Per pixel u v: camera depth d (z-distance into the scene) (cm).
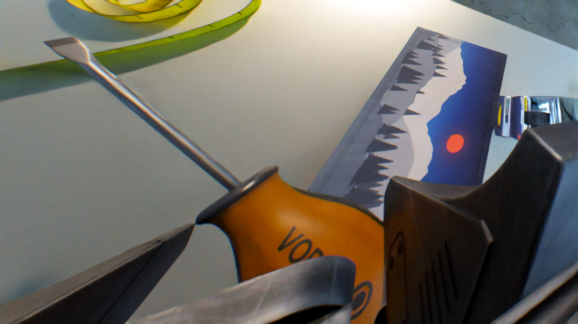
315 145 13.6
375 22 20.3
